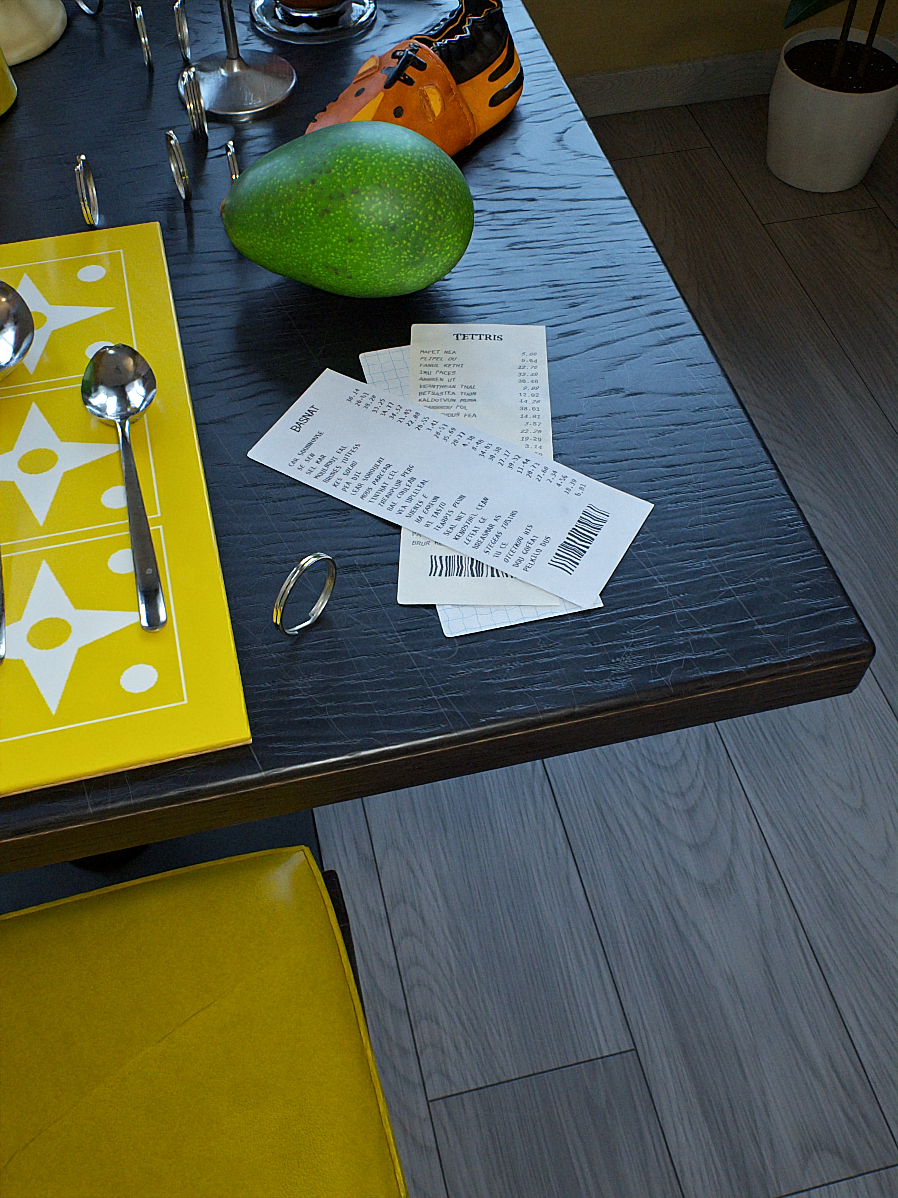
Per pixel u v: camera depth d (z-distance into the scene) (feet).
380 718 1.231
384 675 1.263
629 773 3.952
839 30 5.753
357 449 1.457
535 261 1.678
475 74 1.832
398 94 1.761
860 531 4.581
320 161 1.459
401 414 1.488
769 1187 3.205
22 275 1.630
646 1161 3.243
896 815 3.864
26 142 1.848
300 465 1.441
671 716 1.287
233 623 1.303
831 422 4.932
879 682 4.170
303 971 2.039
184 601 1.300
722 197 5.856
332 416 1.491
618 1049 3.420
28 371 1.516
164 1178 1.830
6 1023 1.964
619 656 1.279
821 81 5.540
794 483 4.728
